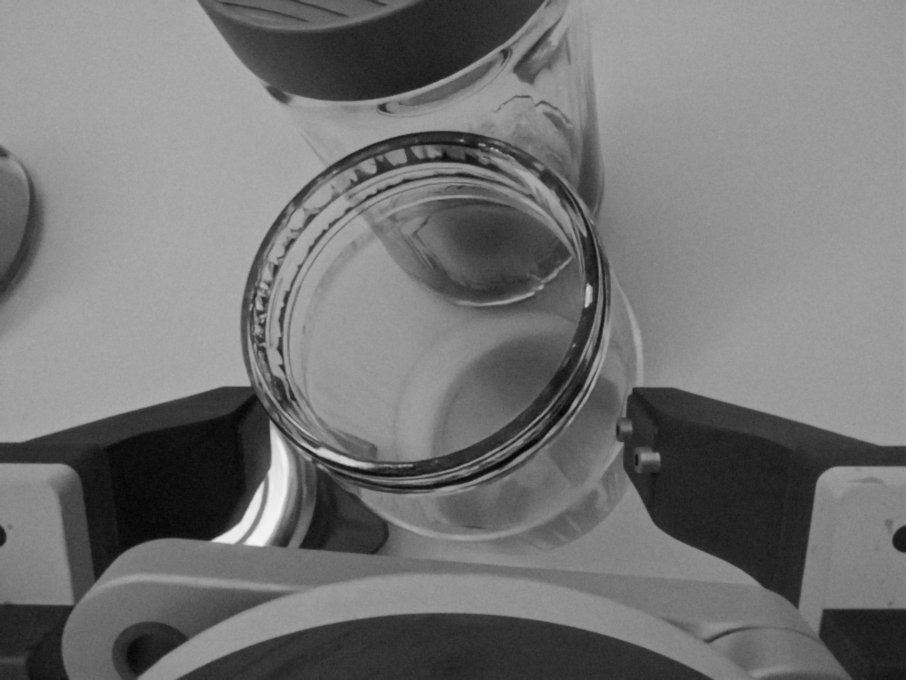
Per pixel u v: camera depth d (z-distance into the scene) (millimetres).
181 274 307
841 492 64
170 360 293
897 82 250
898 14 258
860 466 68
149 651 51
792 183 248
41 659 62
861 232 236
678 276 248
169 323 300
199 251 308
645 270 252
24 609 67
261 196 309
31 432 300
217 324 293
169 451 112
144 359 297
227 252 304
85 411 296
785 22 269
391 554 243
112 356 302
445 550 238
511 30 140
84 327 311
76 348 309
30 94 373
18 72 382
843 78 255
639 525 225
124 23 372
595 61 286
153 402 289
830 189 243
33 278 329
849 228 237
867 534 65
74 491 68
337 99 146
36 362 312
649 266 252
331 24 127
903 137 243
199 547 51
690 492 117
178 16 362
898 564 66
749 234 246
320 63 137
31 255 334
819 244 238
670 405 125
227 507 122
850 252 235
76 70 370
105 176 338
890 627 64
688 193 257
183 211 318
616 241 258
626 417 141
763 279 240
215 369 286
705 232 250
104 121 351
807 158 249
